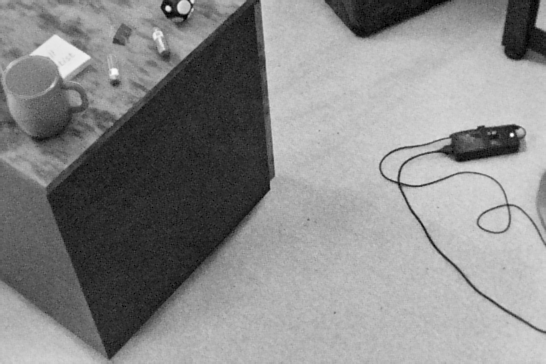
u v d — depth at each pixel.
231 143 1.852
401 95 2.278
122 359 1.955
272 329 1.974
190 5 1.604
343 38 2.381
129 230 1.716
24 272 1.846
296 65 2.343
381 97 2.278
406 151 2.192
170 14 1.602
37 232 1.633
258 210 2.128
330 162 2.186
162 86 1.577
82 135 1.513
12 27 1.643
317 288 2.019
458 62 2.322
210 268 2.057
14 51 1.614
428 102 2.263
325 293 2.012
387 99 2.274
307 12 2.433
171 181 1.748
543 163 2.155
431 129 2.221
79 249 1.622
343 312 1.986
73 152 1.496
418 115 2.244
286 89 2.305
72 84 1.457
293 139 2.226
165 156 1.692
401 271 2.030
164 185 1.735
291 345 1.953
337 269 2.040
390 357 1.928
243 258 2.066
